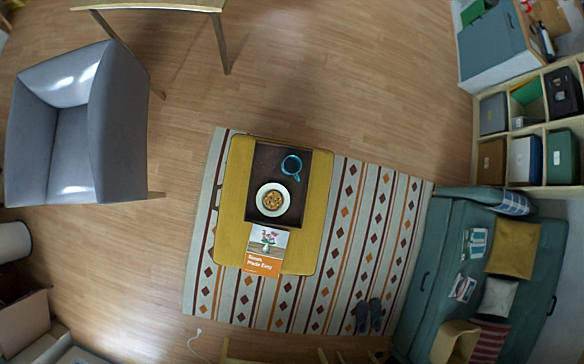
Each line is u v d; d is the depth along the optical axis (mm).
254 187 1068
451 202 1381
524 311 970
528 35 910
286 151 1090
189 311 1419
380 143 1625
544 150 1000
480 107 1698
